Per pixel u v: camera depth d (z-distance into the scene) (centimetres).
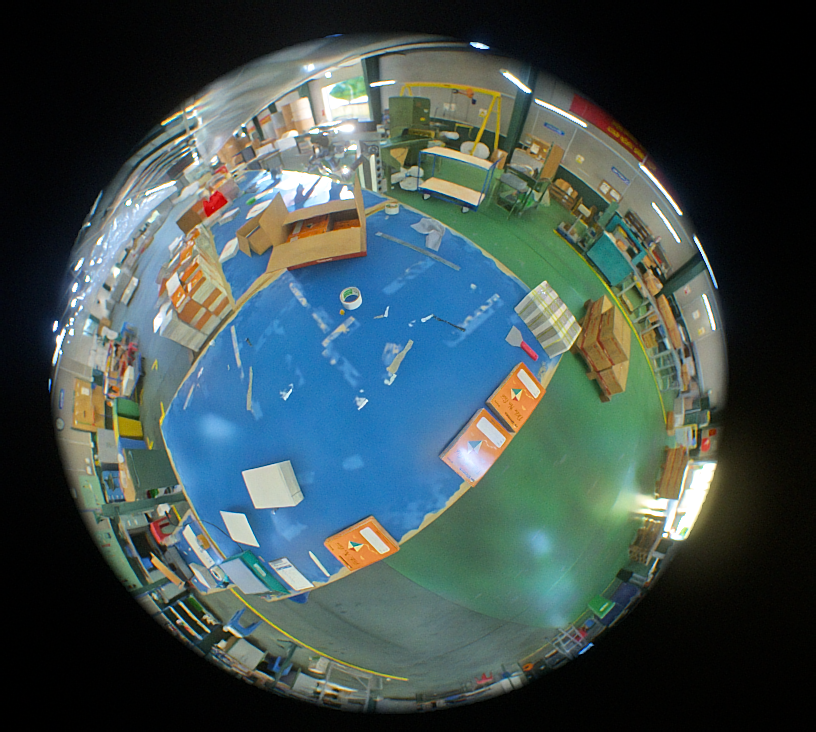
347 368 75.7
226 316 160.4
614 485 106.3
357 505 62.9
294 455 67.9
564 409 139.0
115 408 88.2
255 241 84.2
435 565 111.0
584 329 144.0
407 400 72.1
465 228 195.3
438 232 84.4
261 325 82.4
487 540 114.6
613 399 135.7
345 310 82.0
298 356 77.6
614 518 89.3
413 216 98.6
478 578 102.2
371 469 66.4
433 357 75.7
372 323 80.0
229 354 79.6
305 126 383.6
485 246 186.8
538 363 73.8
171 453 66.0
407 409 71.3
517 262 181.2
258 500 57.3
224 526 57.1
